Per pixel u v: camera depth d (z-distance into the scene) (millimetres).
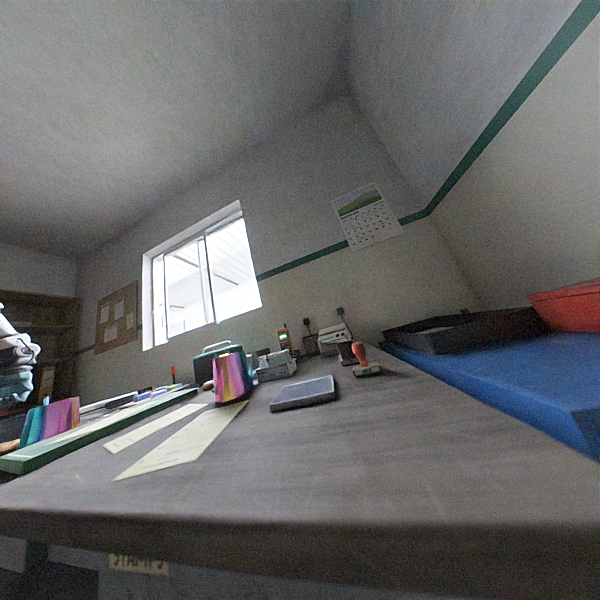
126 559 122
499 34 341
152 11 620
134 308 1223
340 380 265
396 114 696
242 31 716
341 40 812
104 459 203
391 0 539
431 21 451
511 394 159
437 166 597
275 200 1007
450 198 591
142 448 206
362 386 216
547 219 369
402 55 573
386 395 173
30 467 227
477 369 219
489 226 495
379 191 807
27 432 355
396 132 734
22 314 1275
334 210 864
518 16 309
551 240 374
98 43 650
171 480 130
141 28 646
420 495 73
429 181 654
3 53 612
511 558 53
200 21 667
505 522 57
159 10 622
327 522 73
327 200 894
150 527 98
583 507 54
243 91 895
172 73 773
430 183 653
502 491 65
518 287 473
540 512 56
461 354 288
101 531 109
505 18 325
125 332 1205
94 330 1366
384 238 758
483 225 511
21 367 573
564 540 51
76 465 207
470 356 268
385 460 96
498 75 364
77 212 1248
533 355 211
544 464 70
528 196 387
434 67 487
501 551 54
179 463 149
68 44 634
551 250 380
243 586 95
